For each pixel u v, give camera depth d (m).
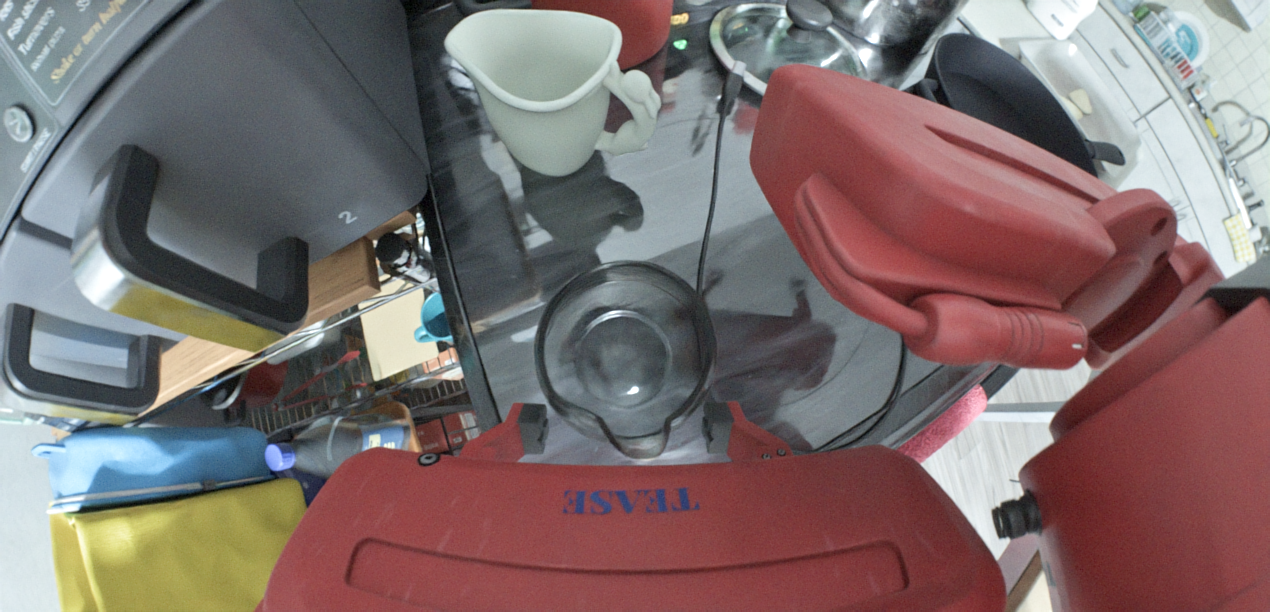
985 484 0.920
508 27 0.187
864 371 0.217
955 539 0.059
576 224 0.252
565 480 0.102
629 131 0.207
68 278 0.093
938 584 0.051
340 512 0.083
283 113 0.115
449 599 0.066
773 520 0.082
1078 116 0.263
